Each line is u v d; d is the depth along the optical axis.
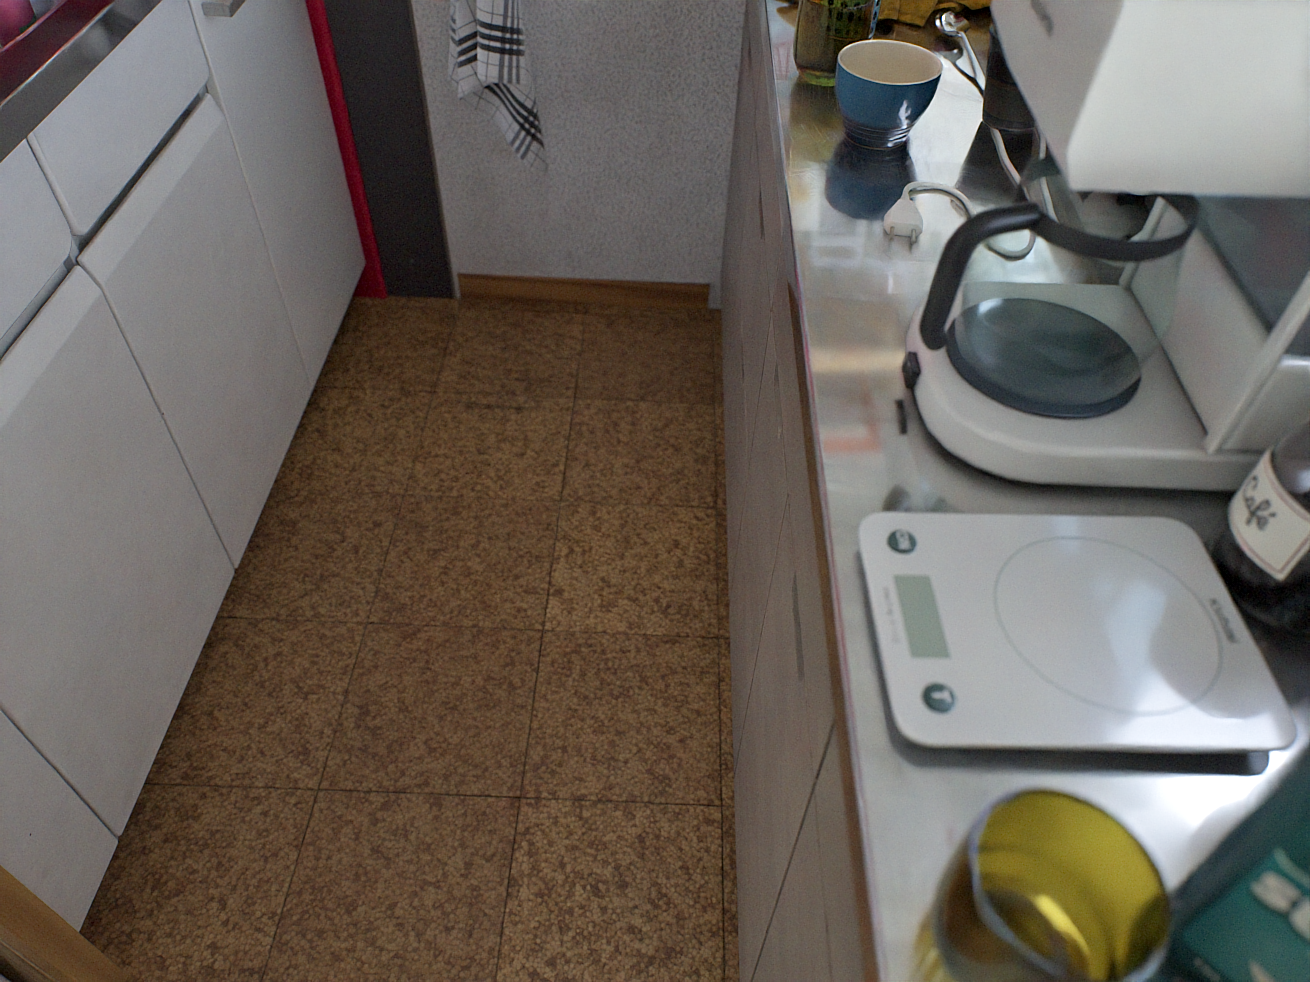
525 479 1.878
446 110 1.949
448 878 1.348
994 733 0.497
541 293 2.256
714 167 2.019
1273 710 0.512
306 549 1.743
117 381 1.211
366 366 2.097
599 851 1.379
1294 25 0.423
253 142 1.575
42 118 1.023
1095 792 0.495
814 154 0.948
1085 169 0.484
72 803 1.159
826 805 0.665
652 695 1.556
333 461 1.897
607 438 1.965
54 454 1.093
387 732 1.498
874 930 0.448
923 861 0.467
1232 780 0.502
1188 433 0.624
